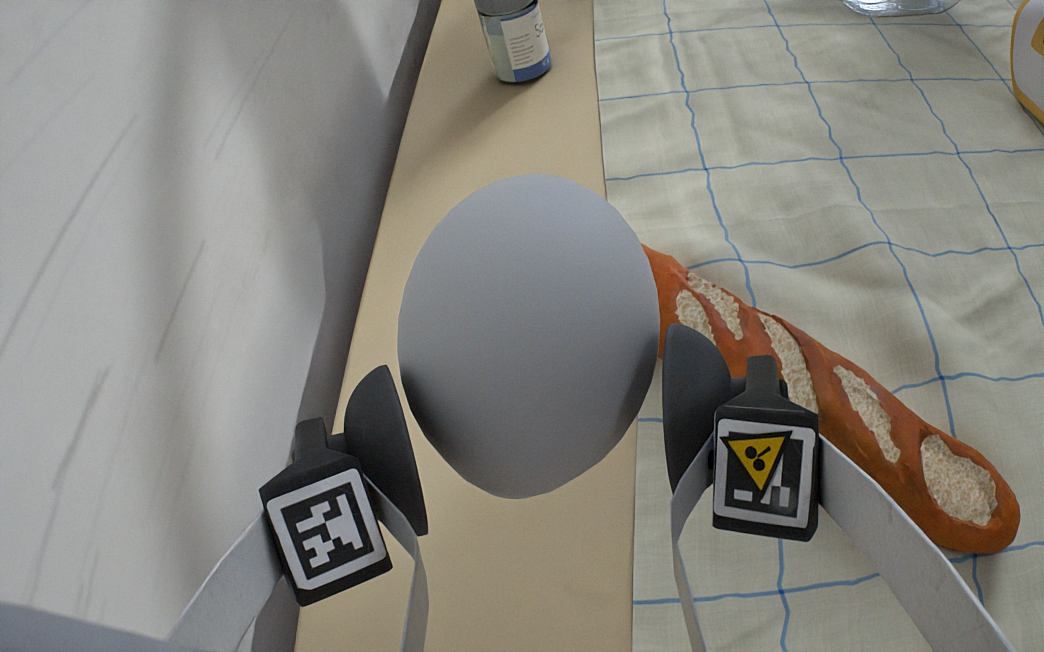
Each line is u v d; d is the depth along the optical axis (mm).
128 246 227
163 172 250
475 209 146
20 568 156
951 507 195
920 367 243
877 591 204
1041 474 208
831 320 276
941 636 62
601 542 241
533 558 243
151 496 225
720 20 442
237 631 89
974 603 54
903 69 375
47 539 170
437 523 259
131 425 220
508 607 233
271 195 337
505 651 222
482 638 227
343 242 423
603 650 216
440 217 369
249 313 309
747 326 252
